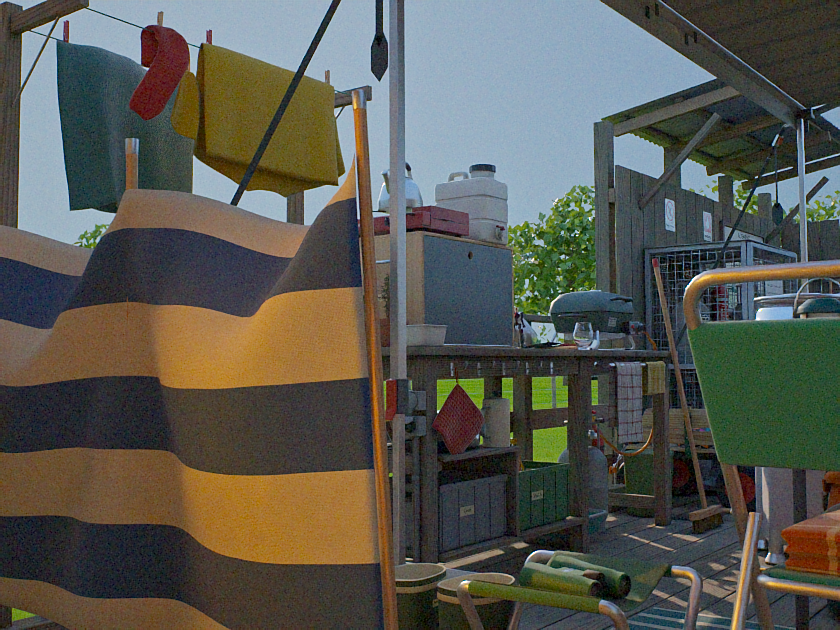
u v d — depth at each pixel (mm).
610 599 1491
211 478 1569
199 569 1697
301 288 1486
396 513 1888
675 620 2813
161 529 1798
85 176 2529
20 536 1992
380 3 2066
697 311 1341
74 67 2524
